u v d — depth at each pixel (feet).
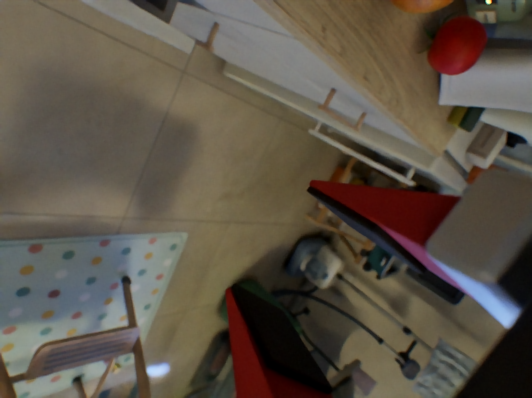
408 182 2.648
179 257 5.350
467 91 1.553
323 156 6.799
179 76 3.789
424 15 1.259
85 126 3.370
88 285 4.389
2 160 3.031
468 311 7.070
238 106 4.603
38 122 3.073
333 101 2.300
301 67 1.546
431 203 0.202
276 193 6.314
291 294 9.366
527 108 1.485
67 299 4.274
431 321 7.473
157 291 5.391
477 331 6.937
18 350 4.159
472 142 2.786
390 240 0.242
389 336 7.981
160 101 3.785
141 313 5.395
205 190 4.988
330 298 9.000
